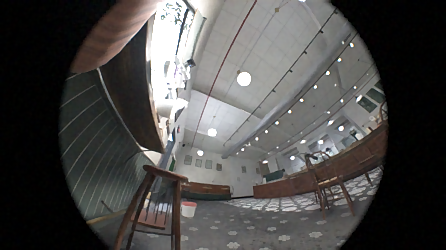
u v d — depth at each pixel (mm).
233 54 1953
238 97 3073
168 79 321
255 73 2343
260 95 2944
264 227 699
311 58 1567
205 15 780
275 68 2123
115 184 371
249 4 888
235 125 4267
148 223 475
